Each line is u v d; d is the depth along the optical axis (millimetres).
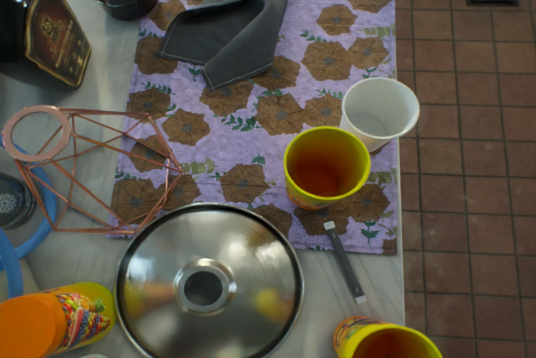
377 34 543
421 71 1508
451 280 1323
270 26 522
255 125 517
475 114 1459
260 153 508
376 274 471
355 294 463
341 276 472
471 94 1478
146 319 453
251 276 449
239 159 507
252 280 448
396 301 463
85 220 500
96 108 536
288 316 458
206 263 441
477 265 1331
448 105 1471
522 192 1384
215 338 440
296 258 467
